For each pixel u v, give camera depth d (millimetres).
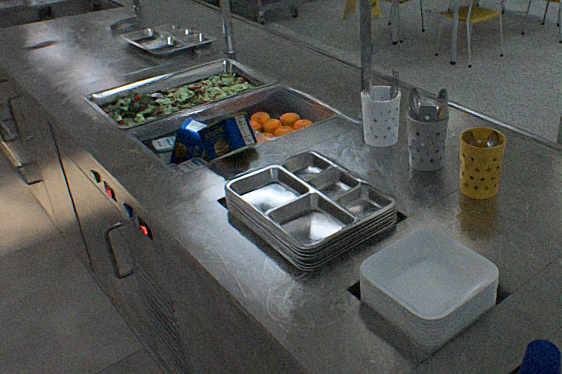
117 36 2415
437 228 1270
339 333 1009
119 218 1651
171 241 1266
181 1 2890
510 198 1372
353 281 1123
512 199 1368
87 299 2327
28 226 2748
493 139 1384
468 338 999
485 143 1402
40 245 2624
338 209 1269
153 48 2274
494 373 936
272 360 1102
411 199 1368
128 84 1965
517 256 1188
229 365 1314
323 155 1465
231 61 2170
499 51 4857
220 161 1522
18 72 2066
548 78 4343
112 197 1617
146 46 2257
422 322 973
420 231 1177
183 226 1277
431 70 4483
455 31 4456
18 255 2563
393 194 1387
